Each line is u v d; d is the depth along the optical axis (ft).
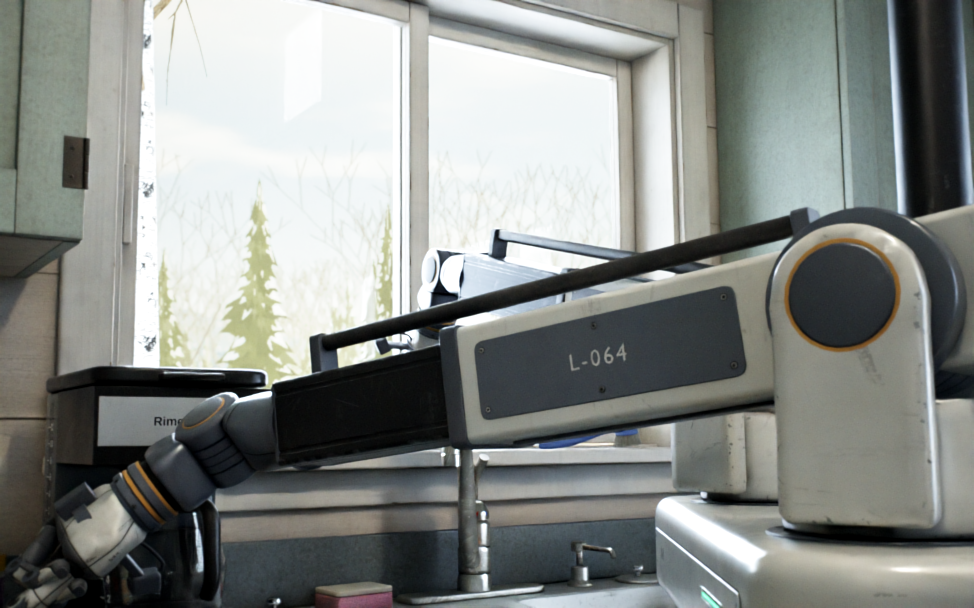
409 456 5.472
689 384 2.163
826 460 1.847
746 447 2.989
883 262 1.815
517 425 2.401
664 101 7.035
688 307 2.178
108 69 4.999
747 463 2.982
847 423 1.831
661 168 7.022
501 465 5.771
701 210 6.964
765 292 2.090
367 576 5.426
